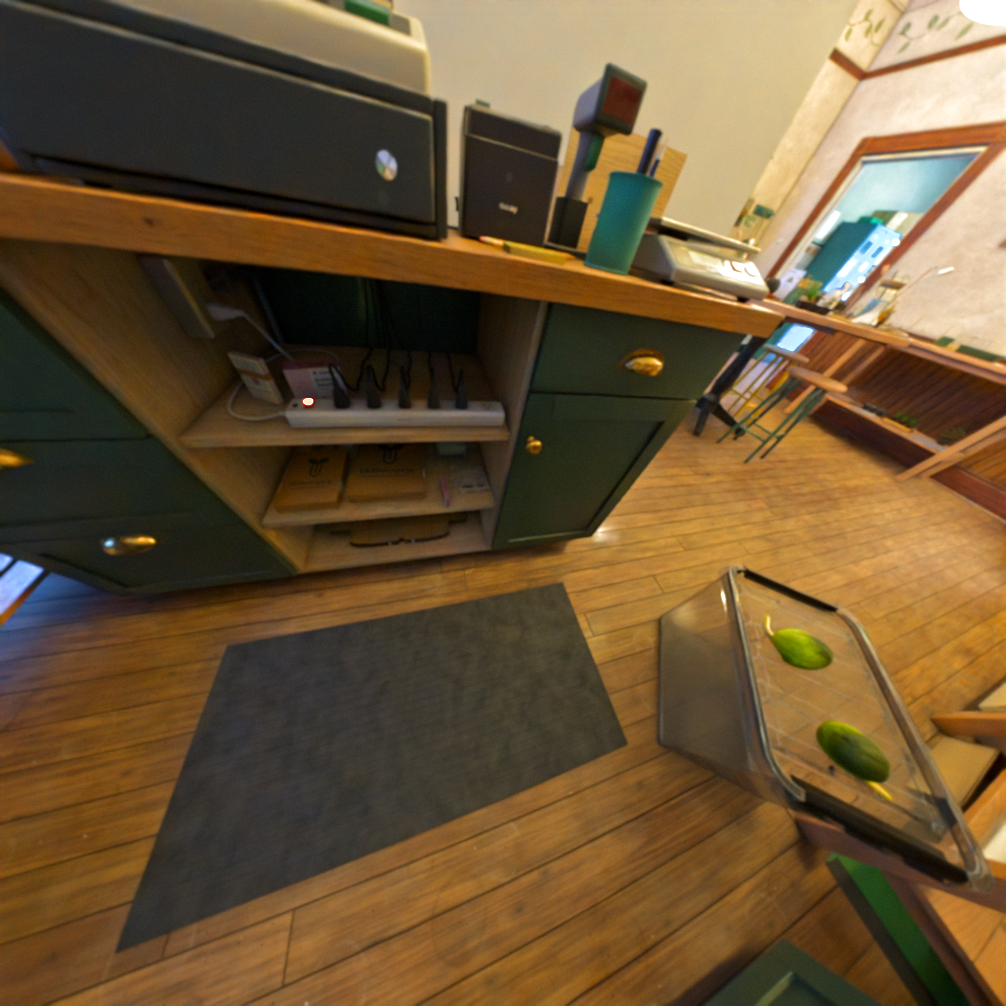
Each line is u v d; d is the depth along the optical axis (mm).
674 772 673
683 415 608
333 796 555
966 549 1592
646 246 399
